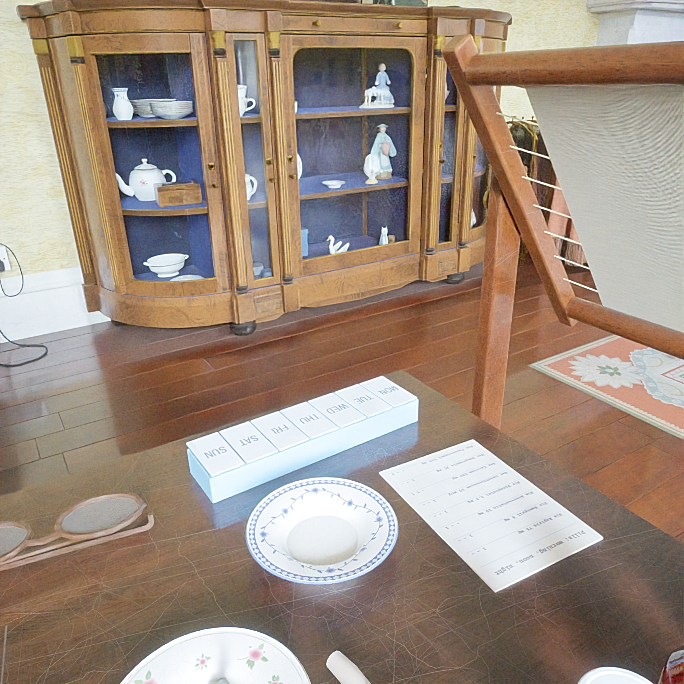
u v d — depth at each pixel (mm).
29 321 2275
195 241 2417
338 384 1890
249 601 341
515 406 1743
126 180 2270
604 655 305
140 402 1809
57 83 1999
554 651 308
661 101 447
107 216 2043
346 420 473
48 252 2249
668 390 1801
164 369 2014
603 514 402
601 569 358
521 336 2207
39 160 2130
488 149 609
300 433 457
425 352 2096
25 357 2126
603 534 385
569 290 742
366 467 456
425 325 2322
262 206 2145
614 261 642
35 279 2247
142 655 310
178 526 400
